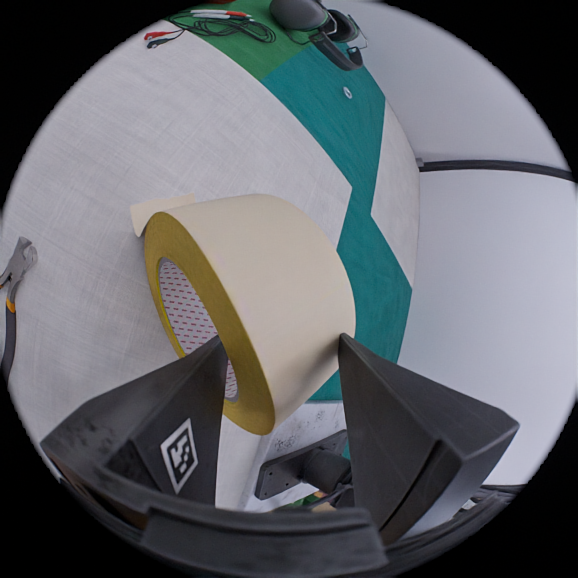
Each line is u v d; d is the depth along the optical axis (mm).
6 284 51
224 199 98
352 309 103
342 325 98
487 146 475
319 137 275
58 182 78
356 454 65
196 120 151
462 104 388
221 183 182
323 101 279
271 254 79
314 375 89
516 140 353
